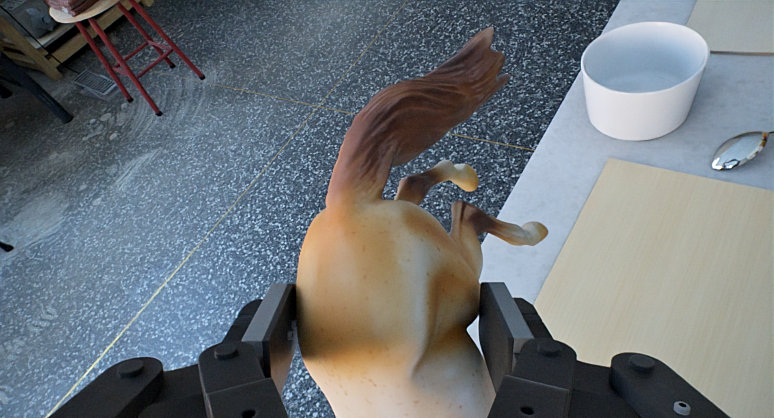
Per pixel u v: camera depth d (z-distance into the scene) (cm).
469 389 14.7
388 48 210.1
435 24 211.0
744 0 55.2
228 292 154.7
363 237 14.5
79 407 10.2
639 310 38.5
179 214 182.7
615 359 11.8
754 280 37.6
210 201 182.4
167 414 11.3
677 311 37.7
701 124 47.6
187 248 171.1
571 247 43.1
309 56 222.8
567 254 42.8
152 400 11.1
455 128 170.9
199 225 176.3
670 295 38.5
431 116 17.6
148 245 177.2
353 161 15.4
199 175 193.2
